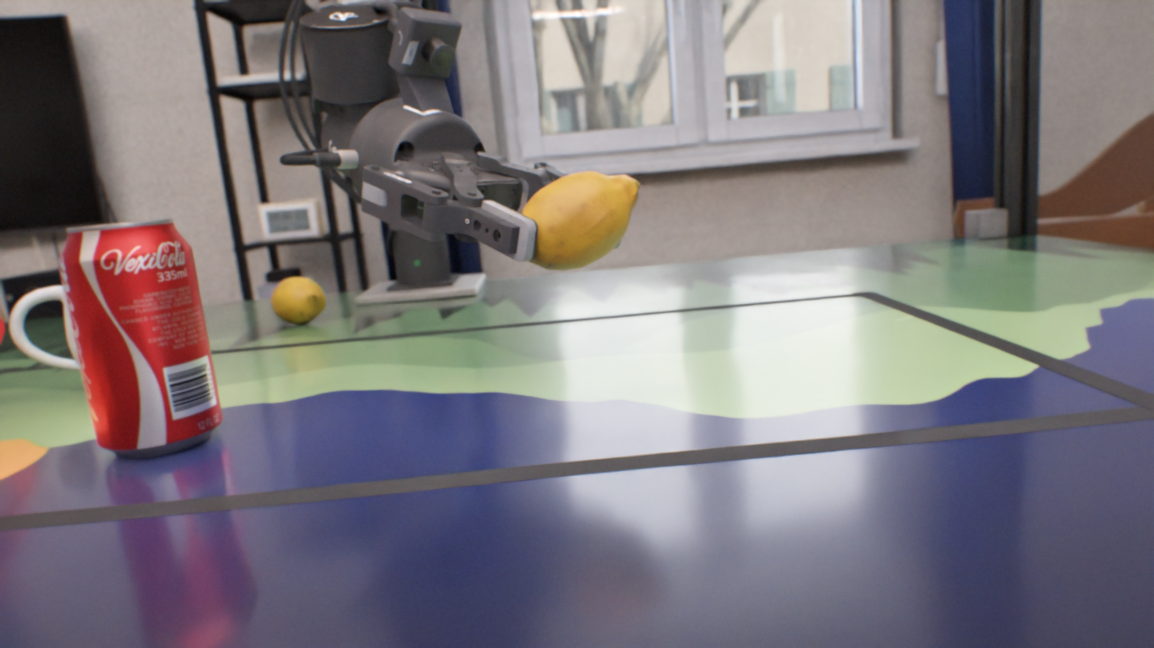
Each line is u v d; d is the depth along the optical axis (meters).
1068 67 2.313
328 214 1.957
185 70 2.180
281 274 2.066
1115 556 0.234
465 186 0.423
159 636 0.234
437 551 0.275
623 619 0.223
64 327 0.930
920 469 0.311
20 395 0.580
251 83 1.887
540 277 1.029
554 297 0.843
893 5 2.308
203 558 0.285
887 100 2.313
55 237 2.179
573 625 0.223
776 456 0.336
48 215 2.120
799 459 0.331
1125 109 2.346
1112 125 2.353
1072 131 2.350
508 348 0.601
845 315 0.619
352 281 2.319
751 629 0.214
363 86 0.488
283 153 2.238
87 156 2.097
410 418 0.438
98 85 2.175
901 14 2.263
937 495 0.286
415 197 0.402
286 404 0.491
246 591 0.258
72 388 0.589
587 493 0.313
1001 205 1.047
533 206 0.399
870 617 0.215
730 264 0.996
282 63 0.831
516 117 2.235
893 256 0.939
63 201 2.116
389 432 0.416
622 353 0.552
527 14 2.191
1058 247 0.899
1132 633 0.197
